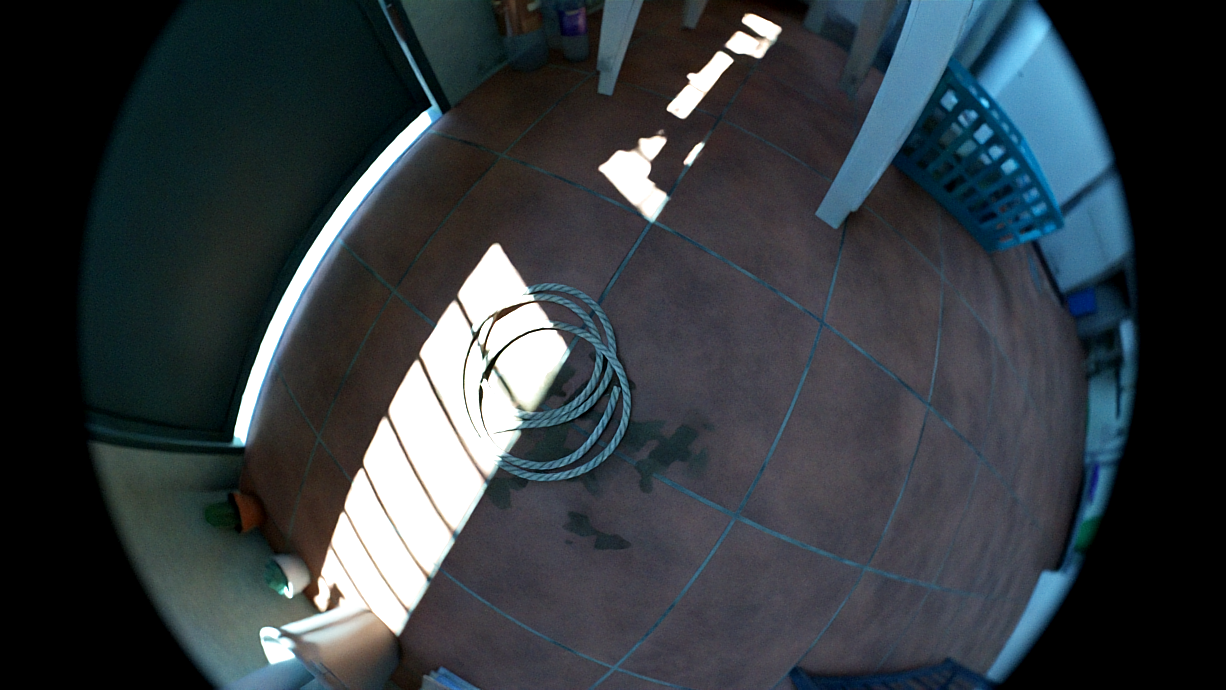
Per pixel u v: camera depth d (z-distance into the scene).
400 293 0.420
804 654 0.241
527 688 0.247
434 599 0.294
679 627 0.282
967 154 0.305
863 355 0.372
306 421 0.366
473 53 0.482
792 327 0.388
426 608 0.288
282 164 0.282
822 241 0.424
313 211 0.388
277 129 0.240
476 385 0.364
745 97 0.522
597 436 0.353
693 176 0.458
